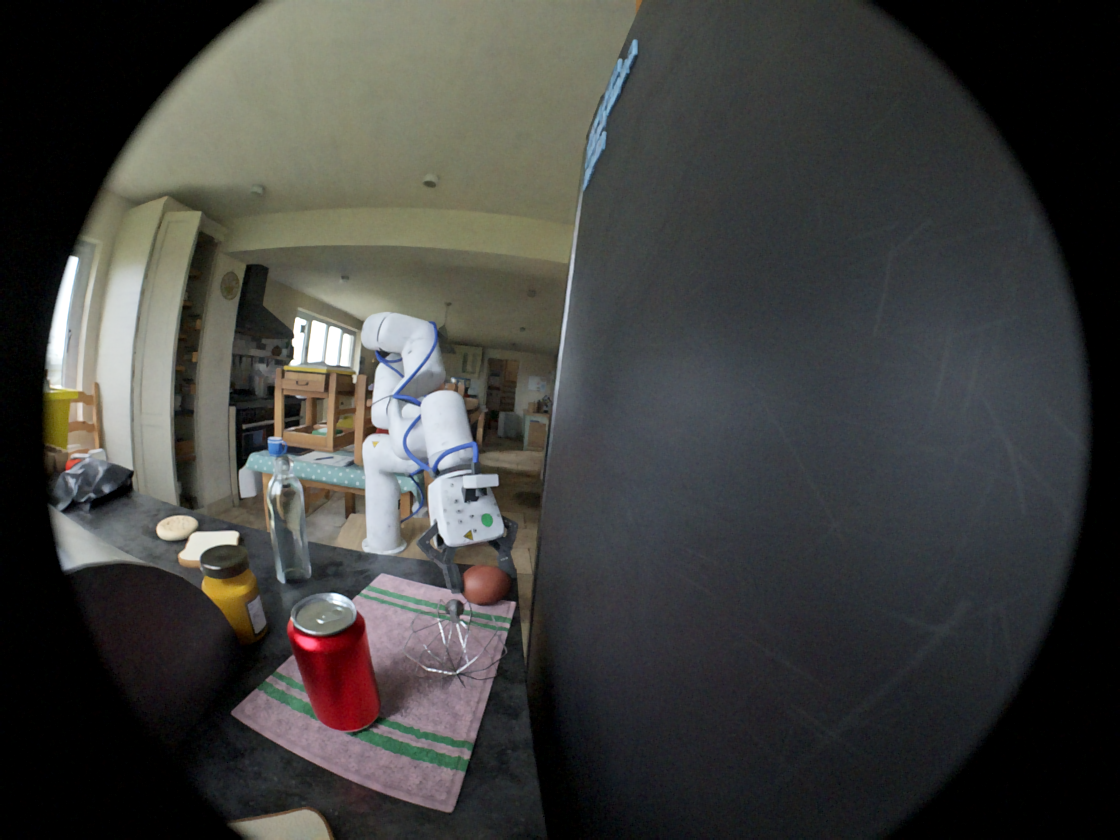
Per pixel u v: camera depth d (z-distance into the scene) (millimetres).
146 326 1031
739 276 118
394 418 545
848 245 67
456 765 191
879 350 60
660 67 190
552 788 297
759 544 97
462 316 4970
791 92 73
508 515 3293
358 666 198
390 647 318
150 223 890
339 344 5175
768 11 66
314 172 1291
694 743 99
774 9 62
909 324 52
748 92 96
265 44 411
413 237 1873
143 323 1012
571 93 905
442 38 622
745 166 108
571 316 512
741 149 109
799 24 55
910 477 51
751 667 86
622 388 249
